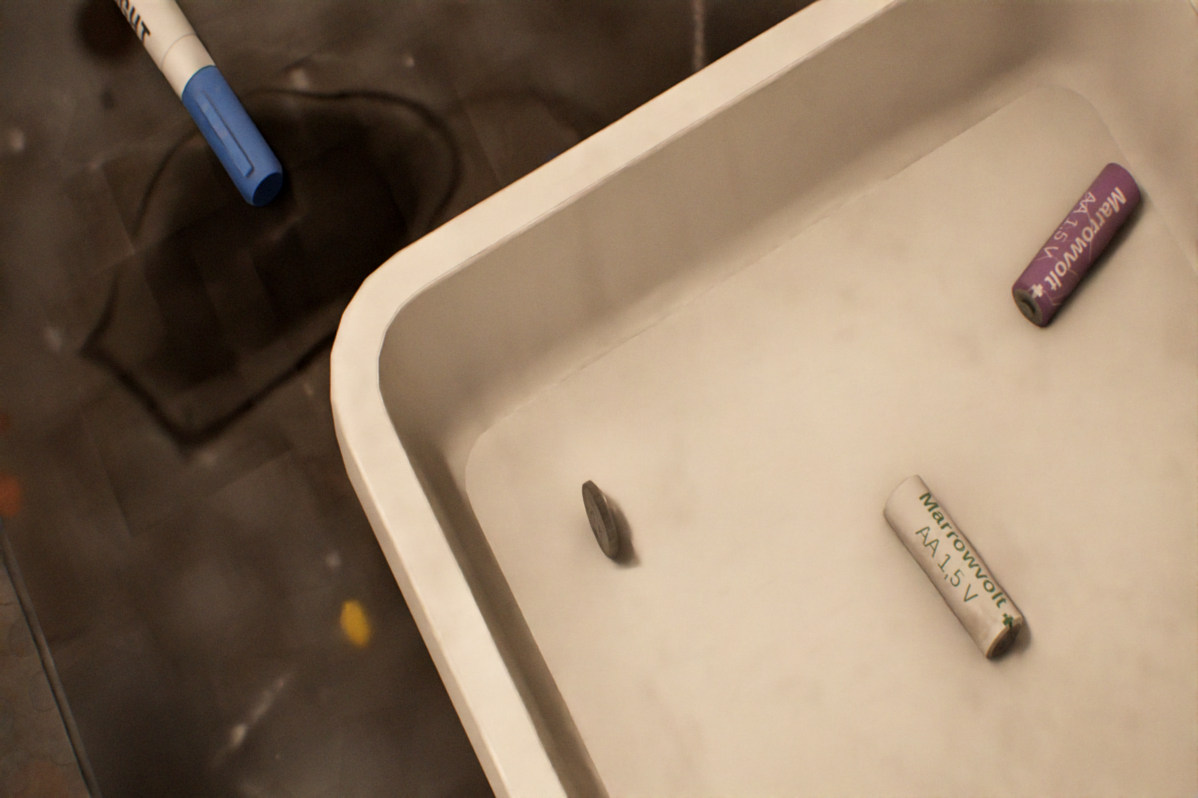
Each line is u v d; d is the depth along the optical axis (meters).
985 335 0.874
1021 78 0.908
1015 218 0.890
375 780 0.823
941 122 0.901
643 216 0.859
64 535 0.854
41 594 0.846
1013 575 0.842
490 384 0.862
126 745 0.827
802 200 0.888
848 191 0.893
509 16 0.926
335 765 0.825
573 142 0.907
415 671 0.836
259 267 0.889
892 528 0.849
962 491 0.853
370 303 0.826
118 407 0.871
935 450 0.859
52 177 0.903
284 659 0.838
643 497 0.853
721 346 0.873
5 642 1.811
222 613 0.844
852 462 0.857
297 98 0.914
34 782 1.773
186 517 0.856
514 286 0.846
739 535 0.848
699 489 0.854
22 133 0.910
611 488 0.855
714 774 0.819
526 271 0.845
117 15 0.927
